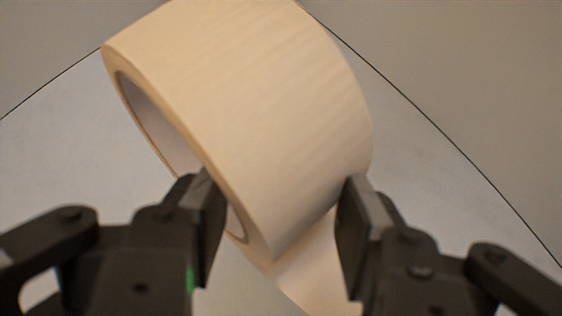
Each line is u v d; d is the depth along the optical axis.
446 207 0.353
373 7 0.364
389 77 0.416
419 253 0.067
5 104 0.408
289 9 0.093
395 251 0.068
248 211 0.087
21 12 0.338
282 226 0.097
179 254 0.052
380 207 0.089
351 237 0.093
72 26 0.405
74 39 0.421
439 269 0.062
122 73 0.104
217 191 0.094
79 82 0.435
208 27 0.088
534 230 0.333
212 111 0.081
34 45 0.383
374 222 0.081
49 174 0.378
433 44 0.326
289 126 0.088
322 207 0.108
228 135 0.082
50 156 0.389
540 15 0.209
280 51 0.088
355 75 0.426
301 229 0.107
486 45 0.271
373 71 0.429
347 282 0.091
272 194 0.089
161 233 0.066
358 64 0.433
